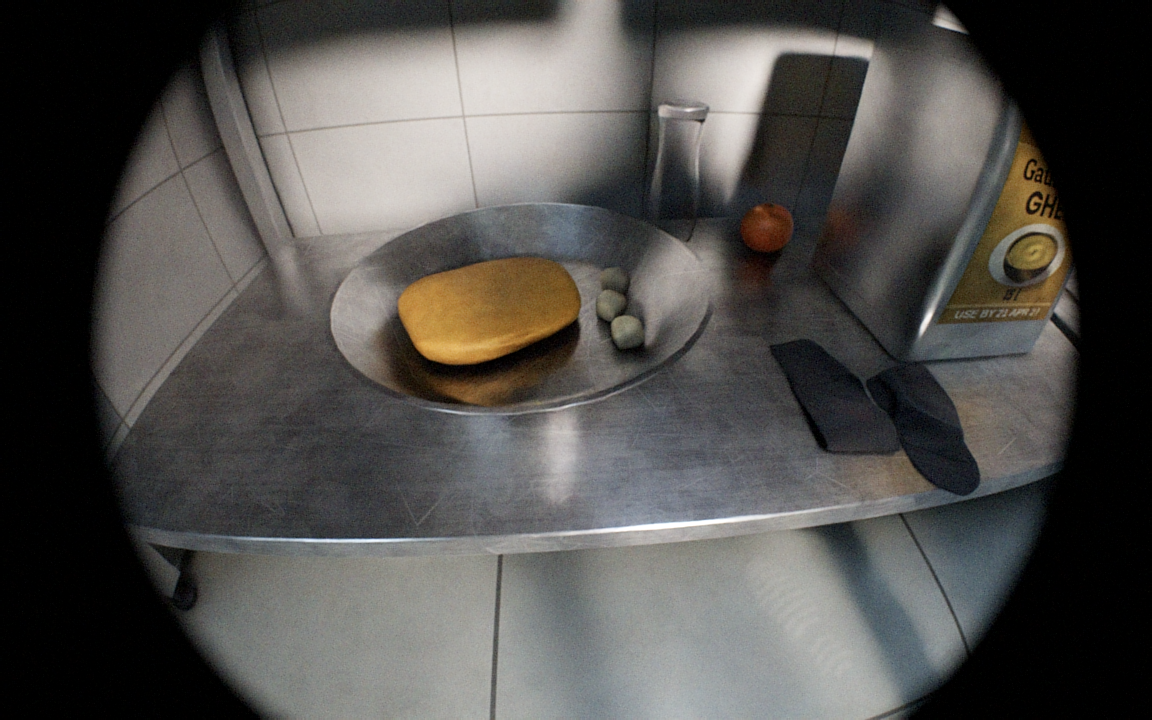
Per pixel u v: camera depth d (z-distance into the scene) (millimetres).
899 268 454
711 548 531
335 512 334
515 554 527
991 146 317
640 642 447
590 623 464
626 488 355
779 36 613
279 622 448
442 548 328
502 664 430
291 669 409
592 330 516
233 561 500
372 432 400
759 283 605
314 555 329
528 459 377
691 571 508
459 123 670
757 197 785
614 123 688
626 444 389
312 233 765
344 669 416
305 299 582
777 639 443
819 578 494
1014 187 331
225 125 581
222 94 551
